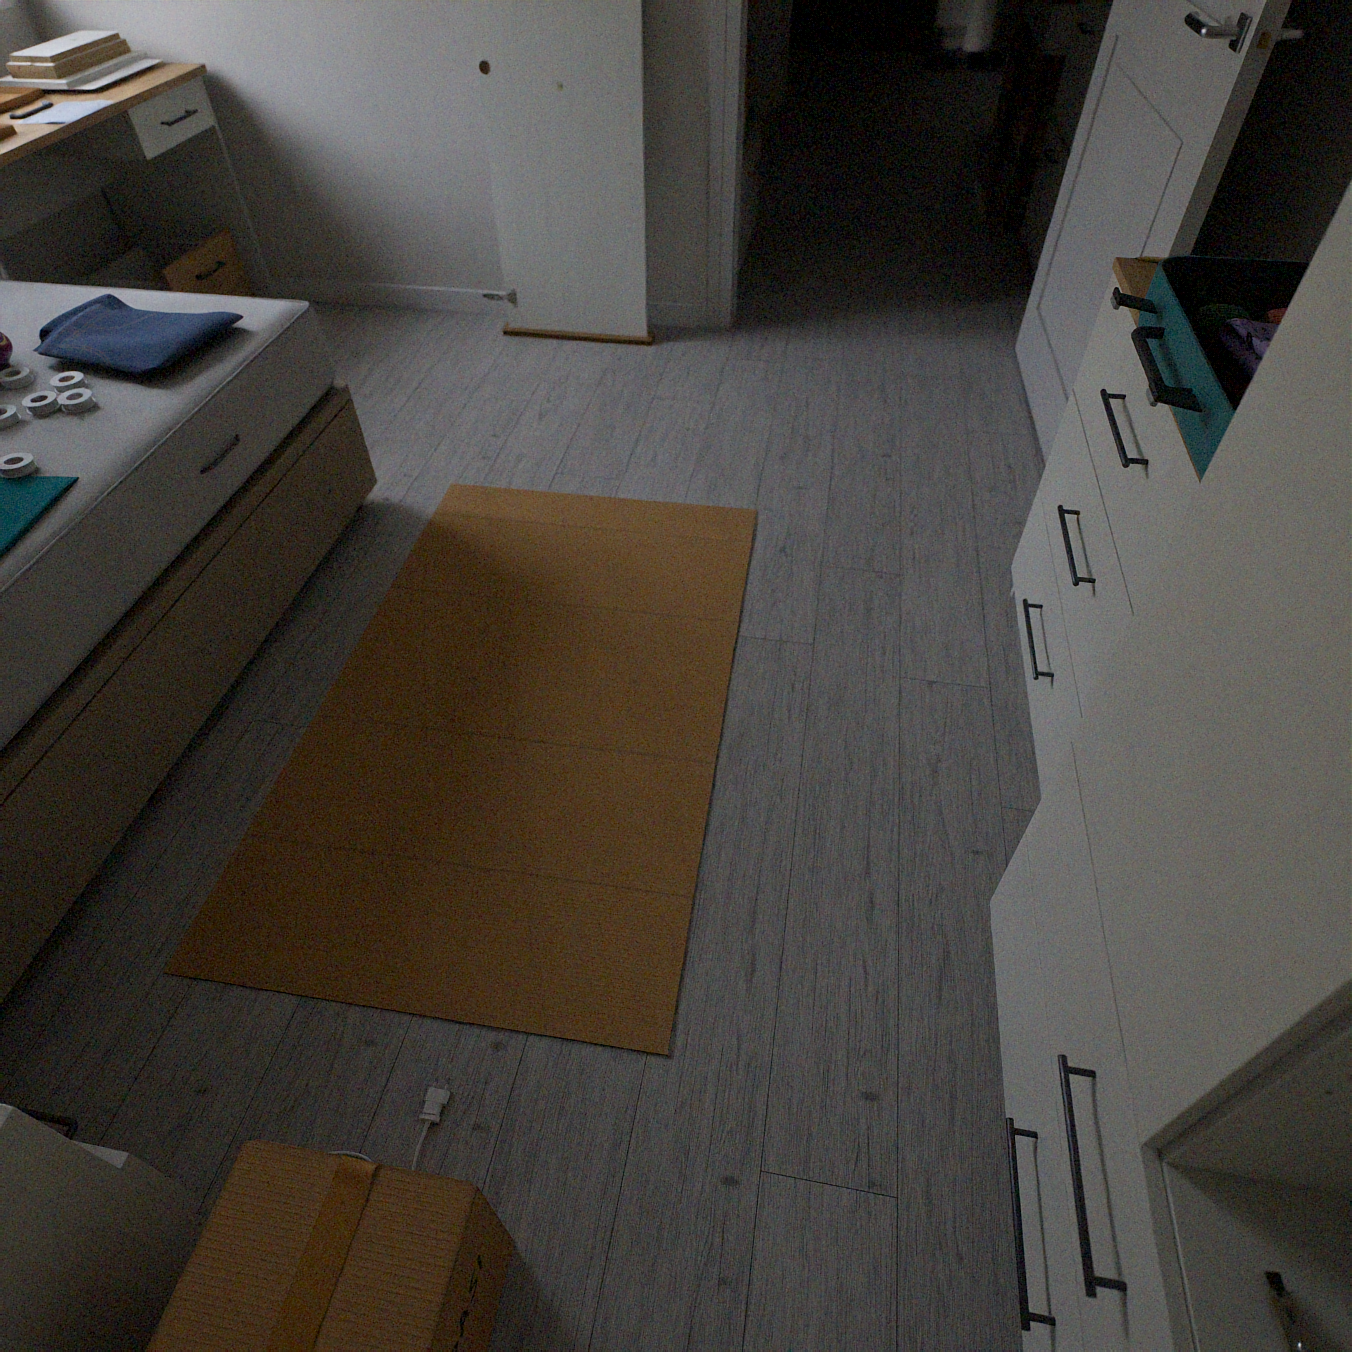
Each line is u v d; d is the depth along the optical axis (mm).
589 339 3038
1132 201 1995
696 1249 1184
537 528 2294
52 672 1413
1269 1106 678
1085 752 1084
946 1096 1315
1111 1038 903
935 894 1548
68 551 1416
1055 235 2583
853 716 1837
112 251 3185
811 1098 1315
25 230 2837
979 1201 1219
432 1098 1310
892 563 2183
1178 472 1165
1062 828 1135
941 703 1859
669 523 2302
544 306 3006
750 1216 1210
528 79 2572
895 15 5766
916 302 3221
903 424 2636
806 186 4106
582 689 1893
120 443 1581
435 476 2476
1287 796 645
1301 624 654
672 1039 1379
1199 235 2418
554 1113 1306
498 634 2017
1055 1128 1029
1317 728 619
